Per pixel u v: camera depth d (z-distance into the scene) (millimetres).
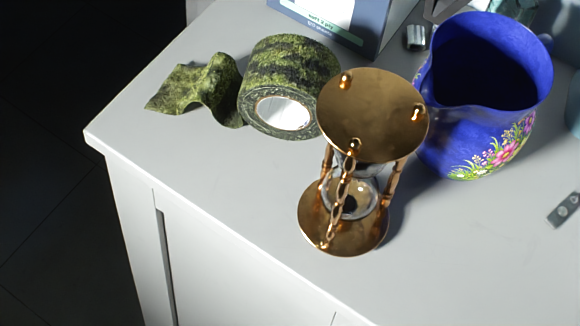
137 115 658
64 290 1413
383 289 594
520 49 594
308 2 694
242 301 769
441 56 629
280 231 613
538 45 578
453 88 663
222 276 751
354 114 496
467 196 642
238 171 638
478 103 665
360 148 483
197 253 747
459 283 601
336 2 674
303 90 595
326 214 613
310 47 615
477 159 582
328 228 574
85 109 1618
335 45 713
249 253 619
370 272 601
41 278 1421
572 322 590
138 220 756
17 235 1461
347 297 589
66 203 1504
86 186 1526
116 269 1443
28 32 1713
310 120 625
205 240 686
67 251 1453
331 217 558
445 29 584
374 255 609
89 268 1439
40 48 1692
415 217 628
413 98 506
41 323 1376
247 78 616
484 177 652
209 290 806
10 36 1704
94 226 1484
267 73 602
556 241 626
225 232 617
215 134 654
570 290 604
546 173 659
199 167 637
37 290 1408
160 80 678
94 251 1458
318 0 685
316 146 656
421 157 624
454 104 672
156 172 632
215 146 648
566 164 666
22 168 1535
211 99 642
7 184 1514
